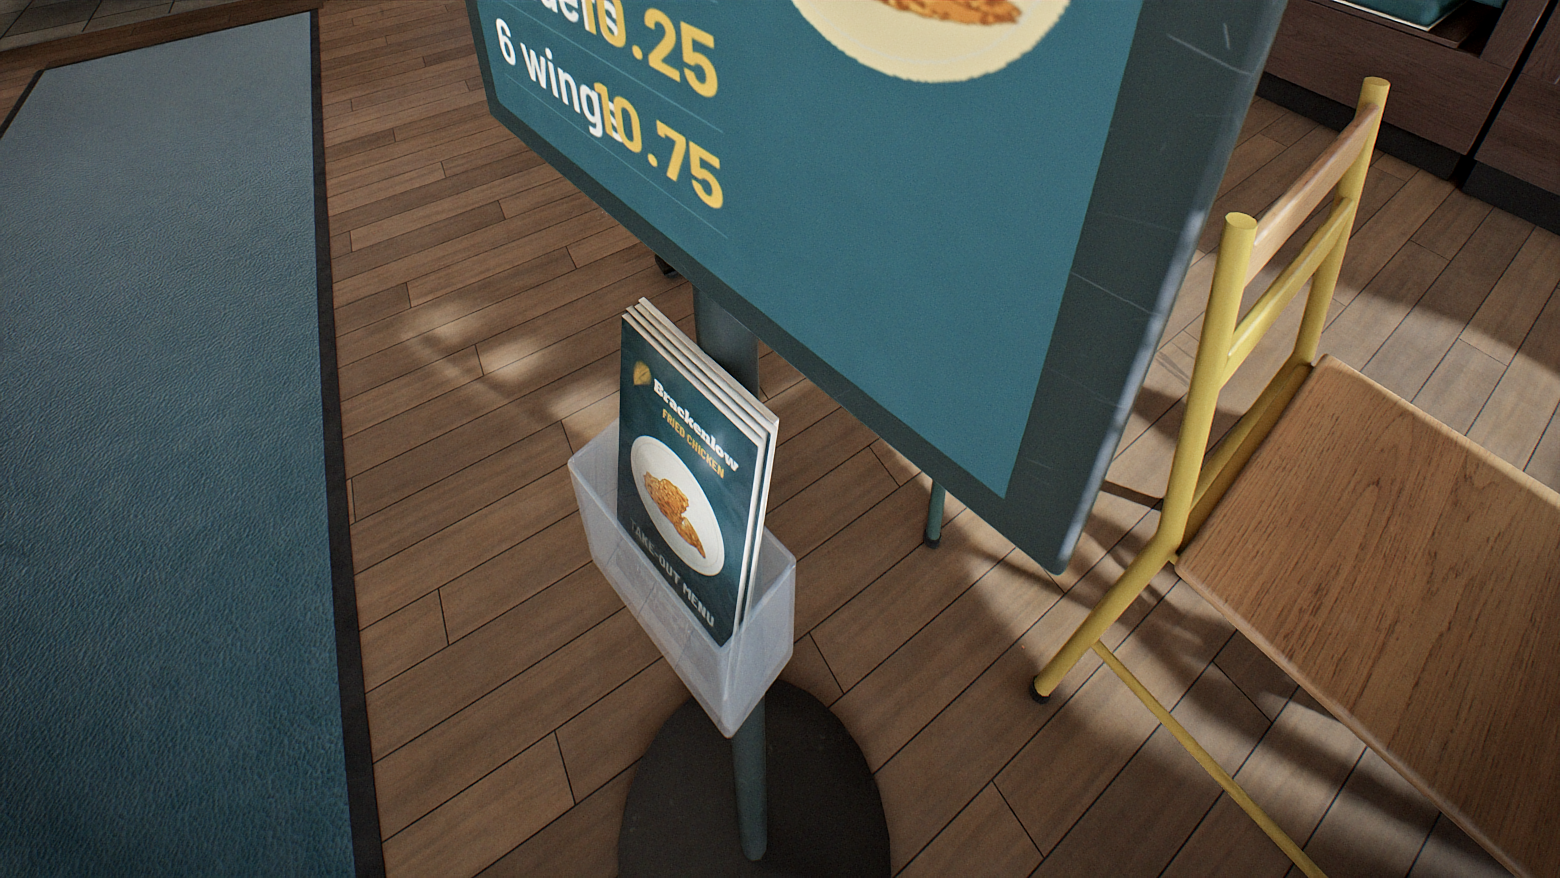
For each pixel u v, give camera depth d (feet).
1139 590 2.279
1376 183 5.715
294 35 8.530
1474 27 5.627
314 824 2.494
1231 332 1.816
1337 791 2.513
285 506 3.586
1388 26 5.814
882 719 2.811
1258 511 2.188
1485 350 4.246
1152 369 4.261
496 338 4.581
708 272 0.898
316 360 4.403
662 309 4.781
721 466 1.038
